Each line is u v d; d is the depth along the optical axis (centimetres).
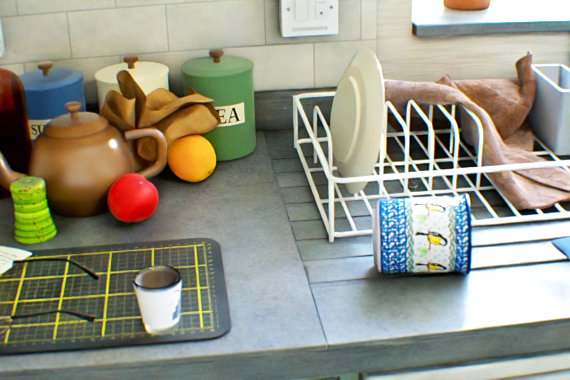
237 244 105.6
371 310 91.3
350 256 102.2
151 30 133.2
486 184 119.6
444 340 87.5
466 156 128.9
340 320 89.7
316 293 94.7
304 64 138.5
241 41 135.7
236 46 135.9
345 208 111.5
